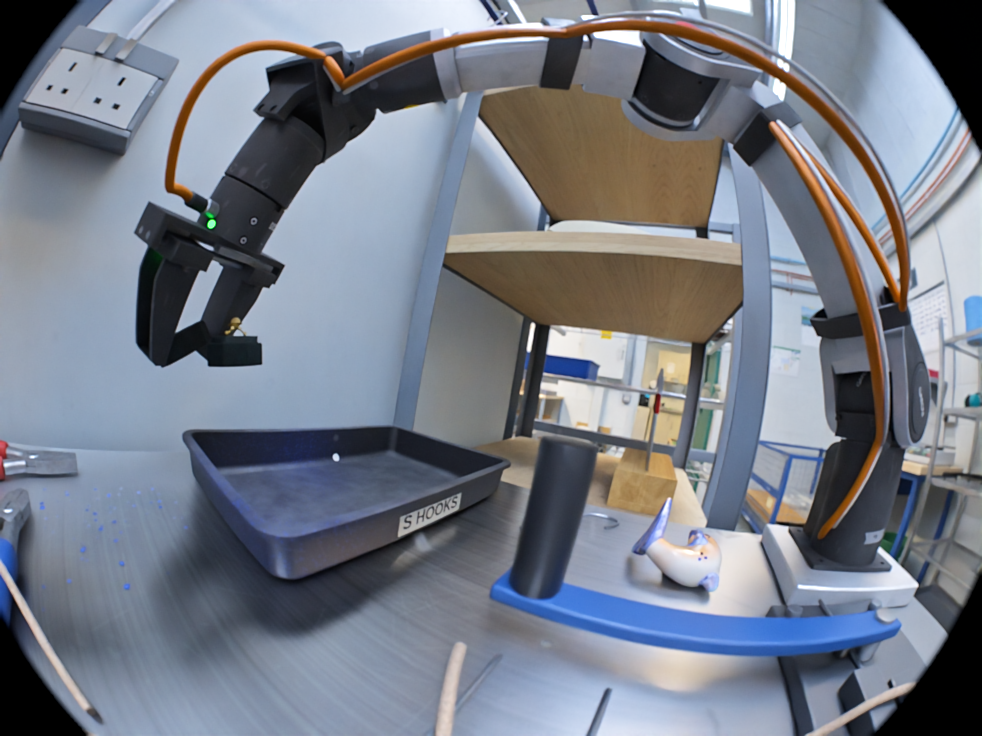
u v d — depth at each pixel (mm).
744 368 273
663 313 549
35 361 89
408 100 178
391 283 460
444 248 460
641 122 191
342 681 73
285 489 215
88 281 132
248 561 123
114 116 86
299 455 273
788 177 137
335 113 170
